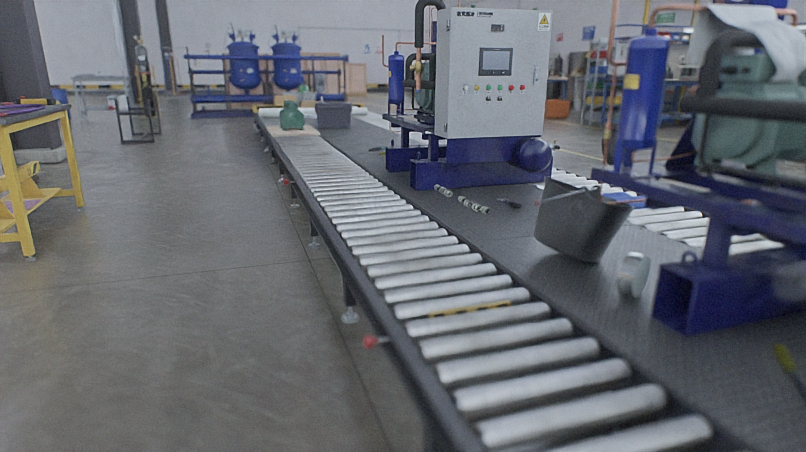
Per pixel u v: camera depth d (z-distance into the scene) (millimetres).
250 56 9997
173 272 2458
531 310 1511
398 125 3666
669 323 1412
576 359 1303
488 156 2934
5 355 1743
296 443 1341
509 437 1000
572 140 7137
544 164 2864
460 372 1205
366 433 1379
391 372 1656
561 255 1943
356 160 3939
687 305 1490
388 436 1368
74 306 2103
